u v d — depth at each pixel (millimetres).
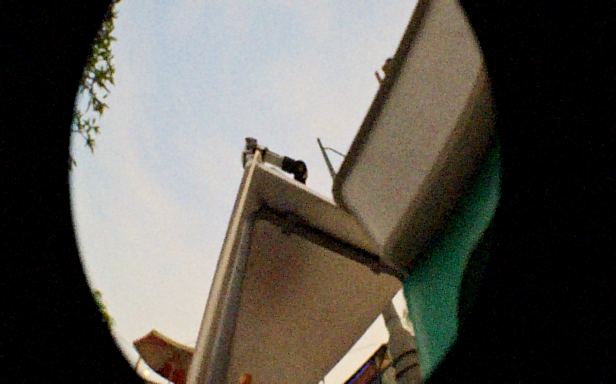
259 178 463
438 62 178
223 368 198
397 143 207
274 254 541
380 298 613
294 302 610
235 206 489
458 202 166
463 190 163
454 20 164
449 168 155
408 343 1798
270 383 811
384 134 230
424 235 179
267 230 514
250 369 764
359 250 539
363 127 264
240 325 653
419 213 170
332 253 542
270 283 580
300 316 635
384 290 600
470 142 147
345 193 274
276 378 792
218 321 647
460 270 135
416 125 188
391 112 229
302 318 639
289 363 744
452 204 168
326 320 645
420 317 154
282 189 473
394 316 2119
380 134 237
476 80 134
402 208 178
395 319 2093
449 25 170
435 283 154
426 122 177
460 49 154
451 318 126
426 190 163
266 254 541
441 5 184
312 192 485
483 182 140
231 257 545
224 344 217
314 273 567
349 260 551
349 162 280
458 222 154
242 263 325
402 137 202
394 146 210
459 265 138
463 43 151
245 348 705
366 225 220
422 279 169
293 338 680
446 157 153
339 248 507
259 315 632
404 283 189
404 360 1698
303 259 548
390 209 192
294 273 566
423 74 194
